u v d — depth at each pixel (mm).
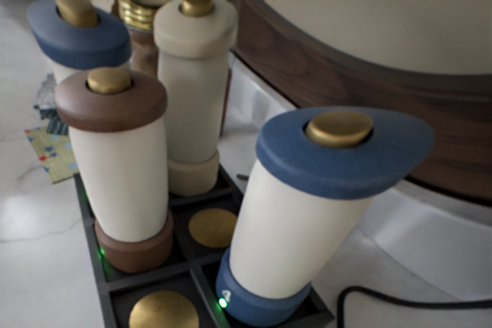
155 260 273
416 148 128
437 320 281
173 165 324
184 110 268
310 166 124
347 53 378
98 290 263
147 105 161
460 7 315
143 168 189
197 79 245
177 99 262
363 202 137
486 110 283
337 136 127
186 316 256
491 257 273
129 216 220
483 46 303
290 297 216
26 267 318
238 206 347
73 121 160
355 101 350
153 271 276
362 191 122
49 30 212
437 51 320
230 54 551
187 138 292
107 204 211
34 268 317
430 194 298
